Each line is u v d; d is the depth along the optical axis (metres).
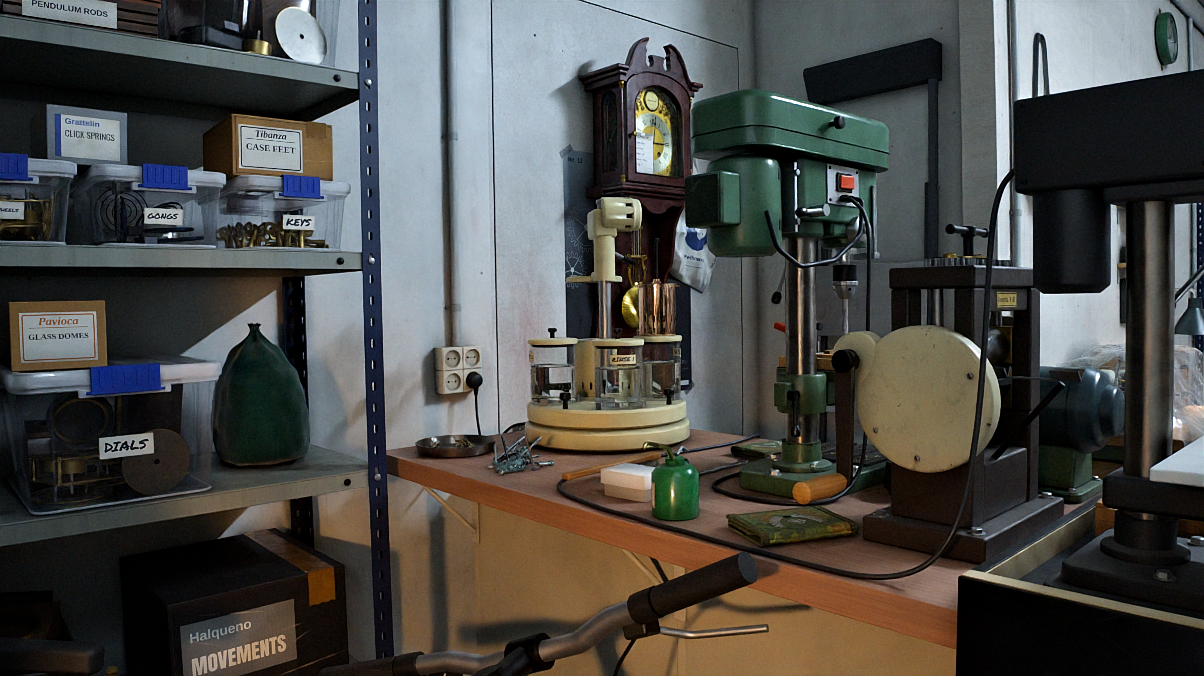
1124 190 0.669
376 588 1.441
